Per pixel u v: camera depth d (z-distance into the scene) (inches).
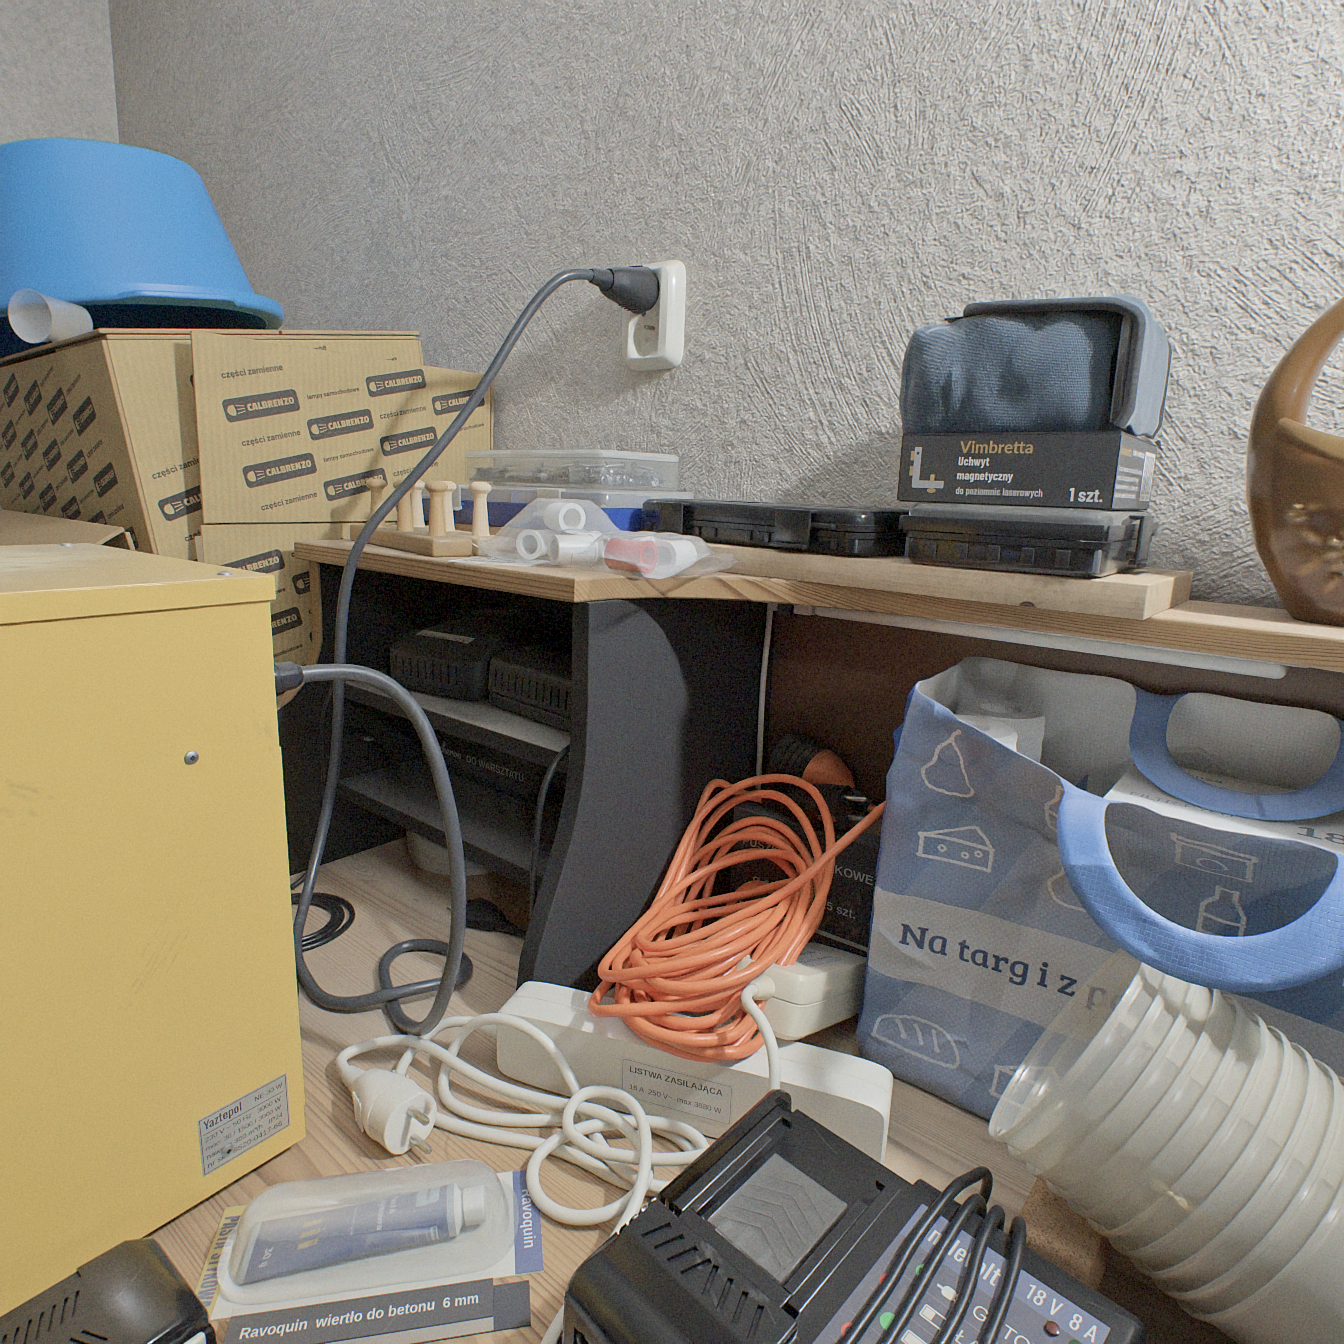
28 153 32.50
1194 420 22.56
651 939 25.33
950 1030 22.09
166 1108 16.88
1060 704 24.66
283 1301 16.09
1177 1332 16.09
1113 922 15.20
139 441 29.48
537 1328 15.81
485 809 31.81
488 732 27.26
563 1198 18.76
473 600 38.42
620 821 25.71
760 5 28.89
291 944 18.60
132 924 15.84
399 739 36.47
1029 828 19.98
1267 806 18.94
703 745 28.55
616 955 23.23
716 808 29.79
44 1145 15.16
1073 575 19.17
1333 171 20.04
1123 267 23.12
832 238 28.40
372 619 34.56
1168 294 22.54
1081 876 15.68
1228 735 21.99
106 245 32.96
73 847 14.85
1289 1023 17.63
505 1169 19.50
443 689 30.44
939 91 25.55
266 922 18.04
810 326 29.37
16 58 58.42
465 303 40.81
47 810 14.44
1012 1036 21.10
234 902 17.40
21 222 32.47
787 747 28.98
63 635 14.25
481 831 29.80
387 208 43.72
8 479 41.70
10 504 42.81
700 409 32.83
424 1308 15.71
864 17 26.68
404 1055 22.76
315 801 33.82
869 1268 13.95
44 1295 13.63
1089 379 19.70
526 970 23.98
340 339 34.42
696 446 33.20
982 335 20.88
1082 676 24.10
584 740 24.03
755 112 29.57
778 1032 20.63
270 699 17.38
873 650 28.55
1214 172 21.52
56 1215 15.49
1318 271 20.48
